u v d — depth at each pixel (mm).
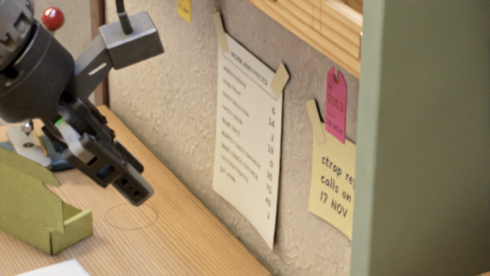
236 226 1606
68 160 1047
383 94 748
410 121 766
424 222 804
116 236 1585
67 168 1724
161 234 1590
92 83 1083
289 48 1390
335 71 1236
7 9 1009
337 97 1244
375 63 741
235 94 1525
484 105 787
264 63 1449
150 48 1073
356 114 1296
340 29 1033
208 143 1629
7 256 1545
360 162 779
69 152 1046
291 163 1441
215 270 1522
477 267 841
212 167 1633
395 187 781
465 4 749
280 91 1422
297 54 1377
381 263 802
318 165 1381
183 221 1617
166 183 1699
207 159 1642
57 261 1536
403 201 789
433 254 819
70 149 1047
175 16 1638
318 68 1344
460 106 779
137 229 1600
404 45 741
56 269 1521
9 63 1036
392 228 794
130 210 1639
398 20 731
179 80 1668
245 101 1506
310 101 1367
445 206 806
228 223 1626
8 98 1045
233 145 1558
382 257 800
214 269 1524
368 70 749
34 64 1040
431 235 811
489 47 770
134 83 1809
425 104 765
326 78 1334
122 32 1077
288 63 1399
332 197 1369
